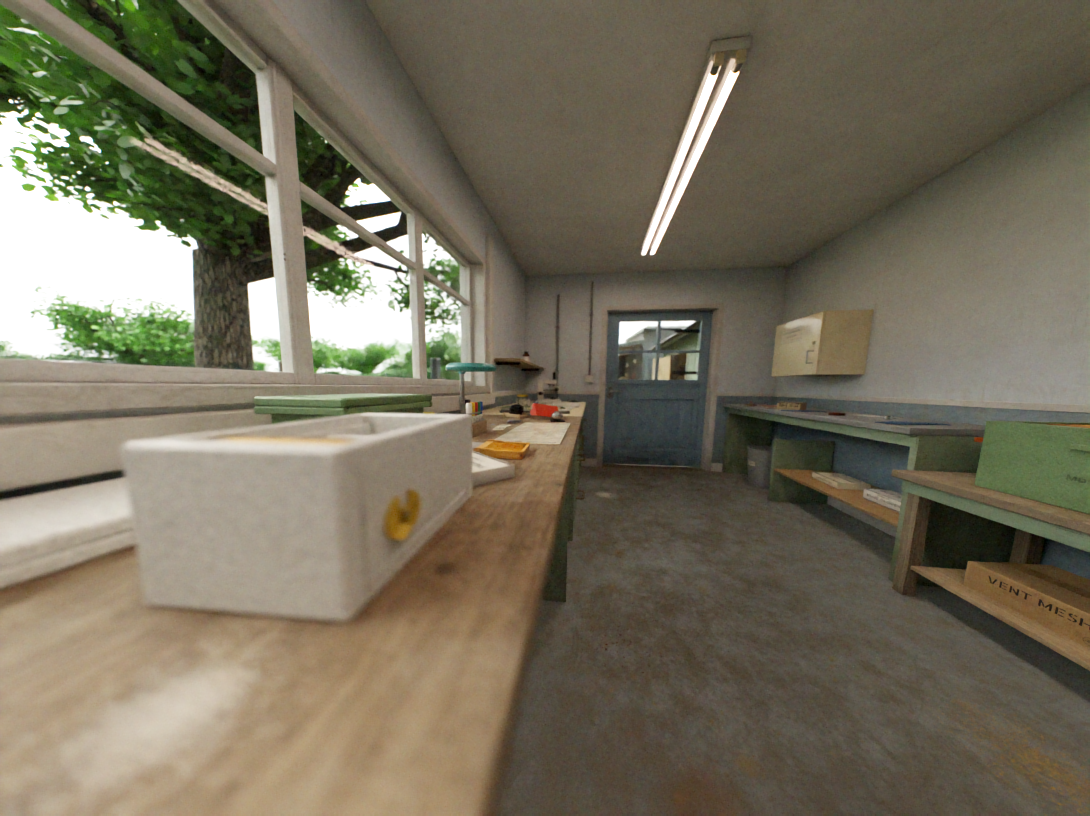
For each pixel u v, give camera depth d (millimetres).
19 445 349
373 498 222
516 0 883
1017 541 1211
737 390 2974
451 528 337
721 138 1365
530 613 213
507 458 655
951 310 1514
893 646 1007
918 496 1210
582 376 3147
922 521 1216
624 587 1292
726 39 973
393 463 245
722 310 2903
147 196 2880
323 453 188
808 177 1613
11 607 214
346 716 145
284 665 171
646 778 662
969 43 982
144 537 208
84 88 1956
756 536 1746
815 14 910
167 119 2118
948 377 1518
